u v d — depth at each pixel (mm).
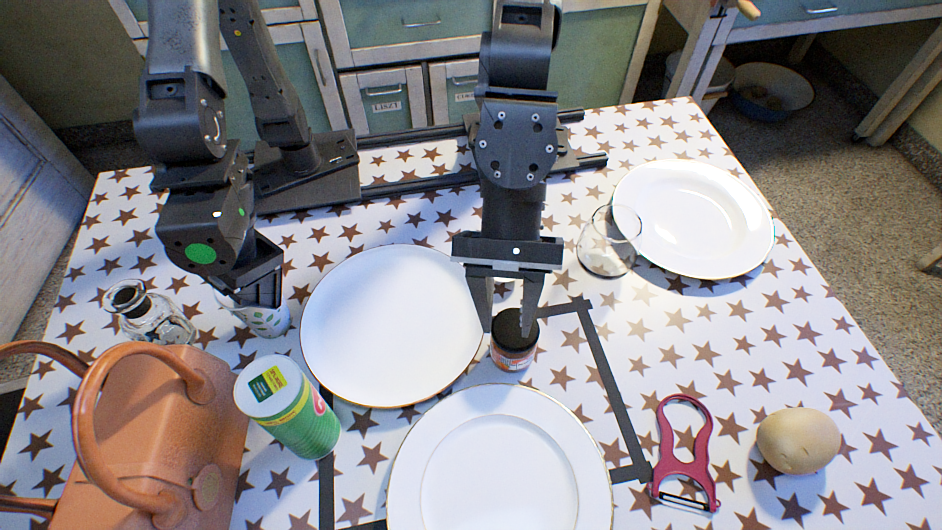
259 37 632
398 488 583
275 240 818
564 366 693
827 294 767
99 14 1609
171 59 439
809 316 743
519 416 637
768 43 2310
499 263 424
